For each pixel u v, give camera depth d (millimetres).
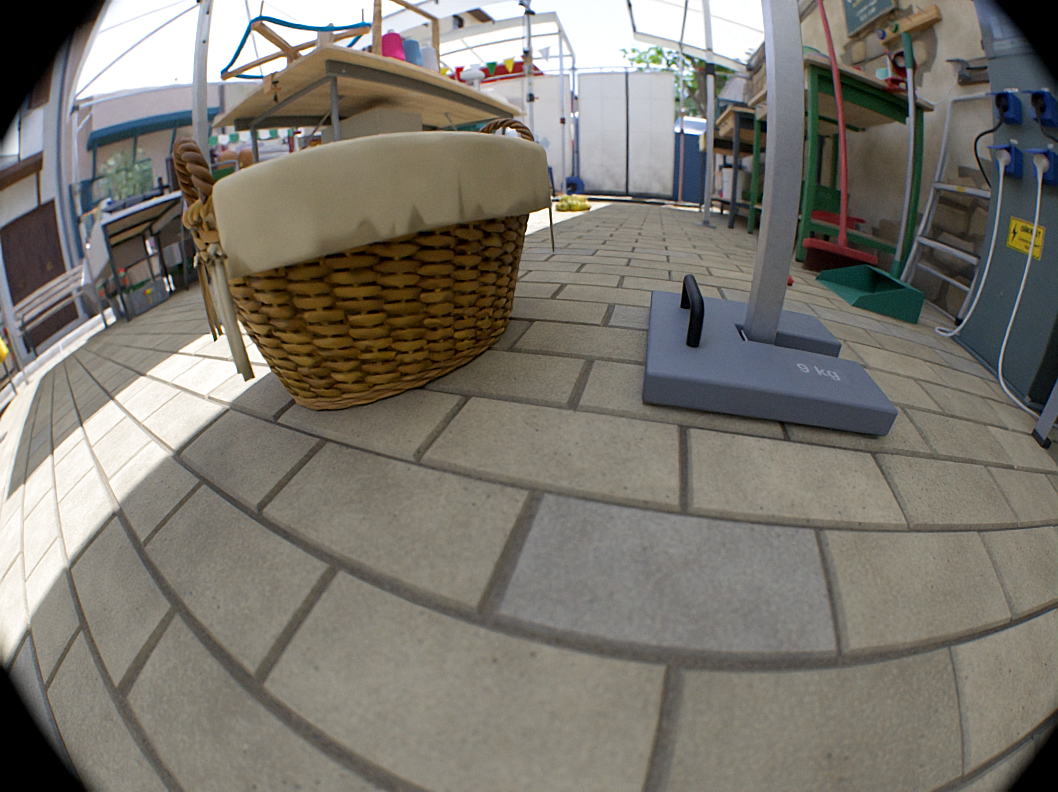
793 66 187
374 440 289
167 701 77
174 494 215
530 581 184
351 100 1089
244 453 270
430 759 101
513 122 413
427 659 144
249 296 223
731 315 418
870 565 160
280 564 181
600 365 388
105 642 81
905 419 284
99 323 2059
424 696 127
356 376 305
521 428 300
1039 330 234
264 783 67
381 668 137
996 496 164
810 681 114
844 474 232
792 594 159
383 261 254
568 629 160
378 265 254
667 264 832
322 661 134
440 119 1851
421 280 289
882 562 159
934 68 382
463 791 89
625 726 115
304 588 170
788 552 183
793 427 287
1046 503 122
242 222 168
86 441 275
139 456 254
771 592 163
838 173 1468
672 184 3864
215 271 171
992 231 329
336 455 273
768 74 215
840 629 136
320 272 230
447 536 210
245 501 224
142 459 250
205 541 183
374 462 266
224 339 564
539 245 1061
